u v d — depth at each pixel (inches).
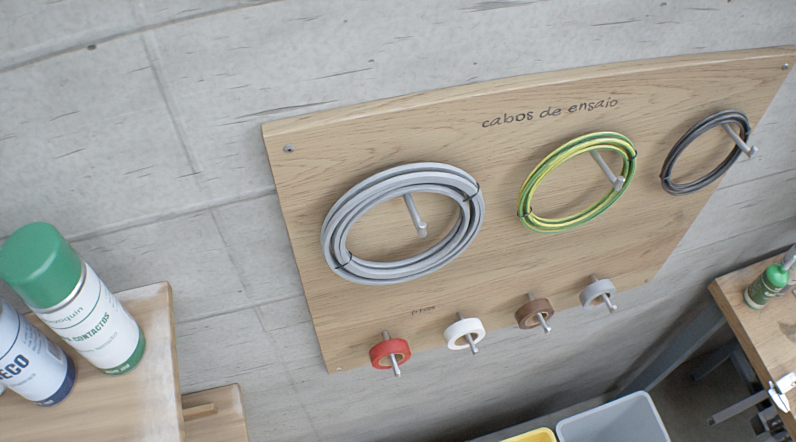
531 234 27.65
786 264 37.86
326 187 20.33
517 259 29.45
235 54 15.43
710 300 52.44
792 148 30.52
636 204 28.42
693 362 75.93
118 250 20.79
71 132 15.63
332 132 18.16
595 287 33.22
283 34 15.38
